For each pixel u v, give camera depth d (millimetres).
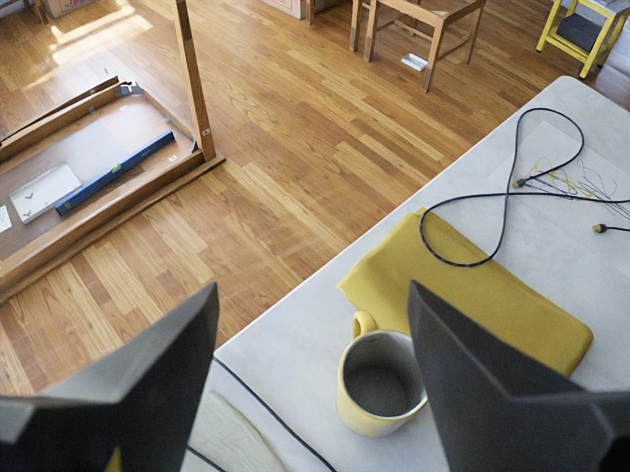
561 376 76
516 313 510
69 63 2372
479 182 642
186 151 1912
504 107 2189
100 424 65
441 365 100
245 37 2504
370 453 427
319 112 2111
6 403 50
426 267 545
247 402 455
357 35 2346
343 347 493
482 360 83
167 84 2232
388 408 446
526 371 78
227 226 1710
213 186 1826
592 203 626
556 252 572
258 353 487
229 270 1598
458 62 2413
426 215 595
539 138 705
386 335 401
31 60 2411
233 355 484
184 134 1976
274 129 2034
